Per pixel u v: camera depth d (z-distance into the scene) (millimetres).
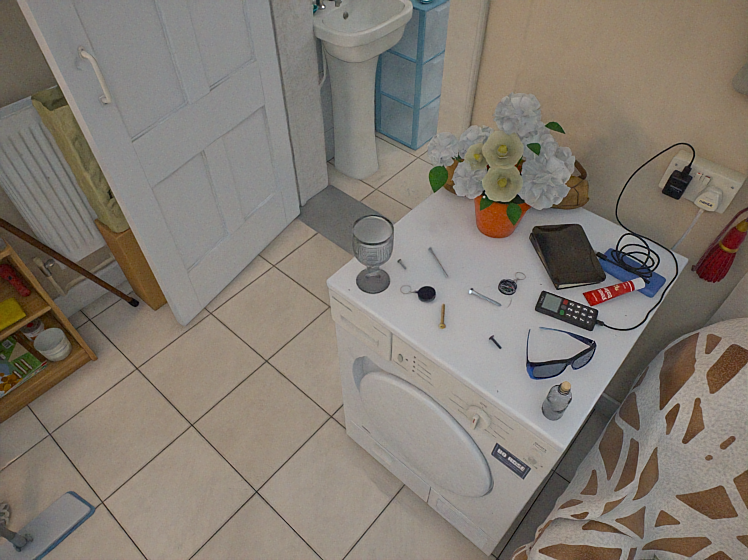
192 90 1686
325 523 1663
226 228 2137
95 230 1976
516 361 1040
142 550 1614
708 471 1060
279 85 2053
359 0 2279
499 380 1013
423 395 1210
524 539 1632
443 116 1564
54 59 1275
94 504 1703
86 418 1897
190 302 2114
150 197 1712
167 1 1479
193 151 1797
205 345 2098
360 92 2412
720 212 1161
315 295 2263
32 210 1761
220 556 1603
